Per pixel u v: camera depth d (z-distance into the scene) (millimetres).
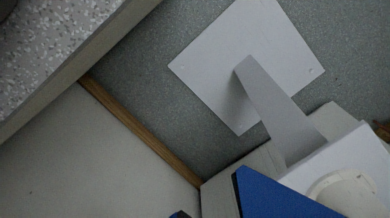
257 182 56
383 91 1245
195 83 1174
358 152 416
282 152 562
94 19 192
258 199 52
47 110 831
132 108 1234
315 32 1100
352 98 1256
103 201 792
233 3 1022
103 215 760
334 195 413
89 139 911
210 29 1065
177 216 71
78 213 696
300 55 1132
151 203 979
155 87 1188
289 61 1143
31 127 741
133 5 265
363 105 1277
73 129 876
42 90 271
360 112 1295
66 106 917
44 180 673
